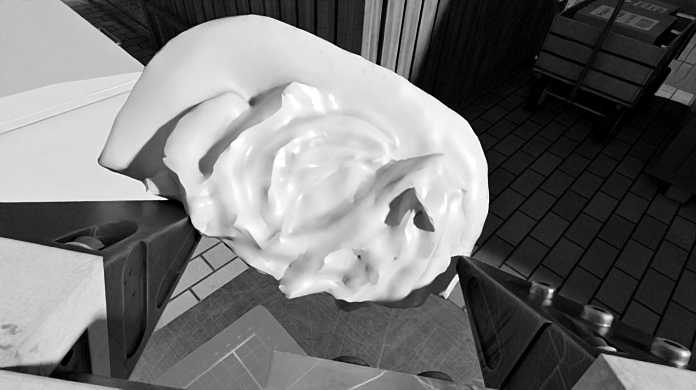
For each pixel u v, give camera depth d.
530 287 0.109
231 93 0.113
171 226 0.087
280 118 0.109
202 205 0.099
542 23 2.343
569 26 1.820
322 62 0.116
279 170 0.107
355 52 1.288
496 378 0.097
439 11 1.489
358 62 0.118
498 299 0.104
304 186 0.111
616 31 1.758
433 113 0.122
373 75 0.118
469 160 0.125
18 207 0.076
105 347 0.067
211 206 0.101
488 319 0.108
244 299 0.330
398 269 0.107
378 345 0.308
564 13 1.886
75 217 0.078
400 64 1.491
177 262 0.101
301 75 0.115
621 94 1.805
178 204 0.109
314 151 0.112
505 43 2.104
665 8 2.053
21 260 0.054
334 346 0.306
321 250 0.104
